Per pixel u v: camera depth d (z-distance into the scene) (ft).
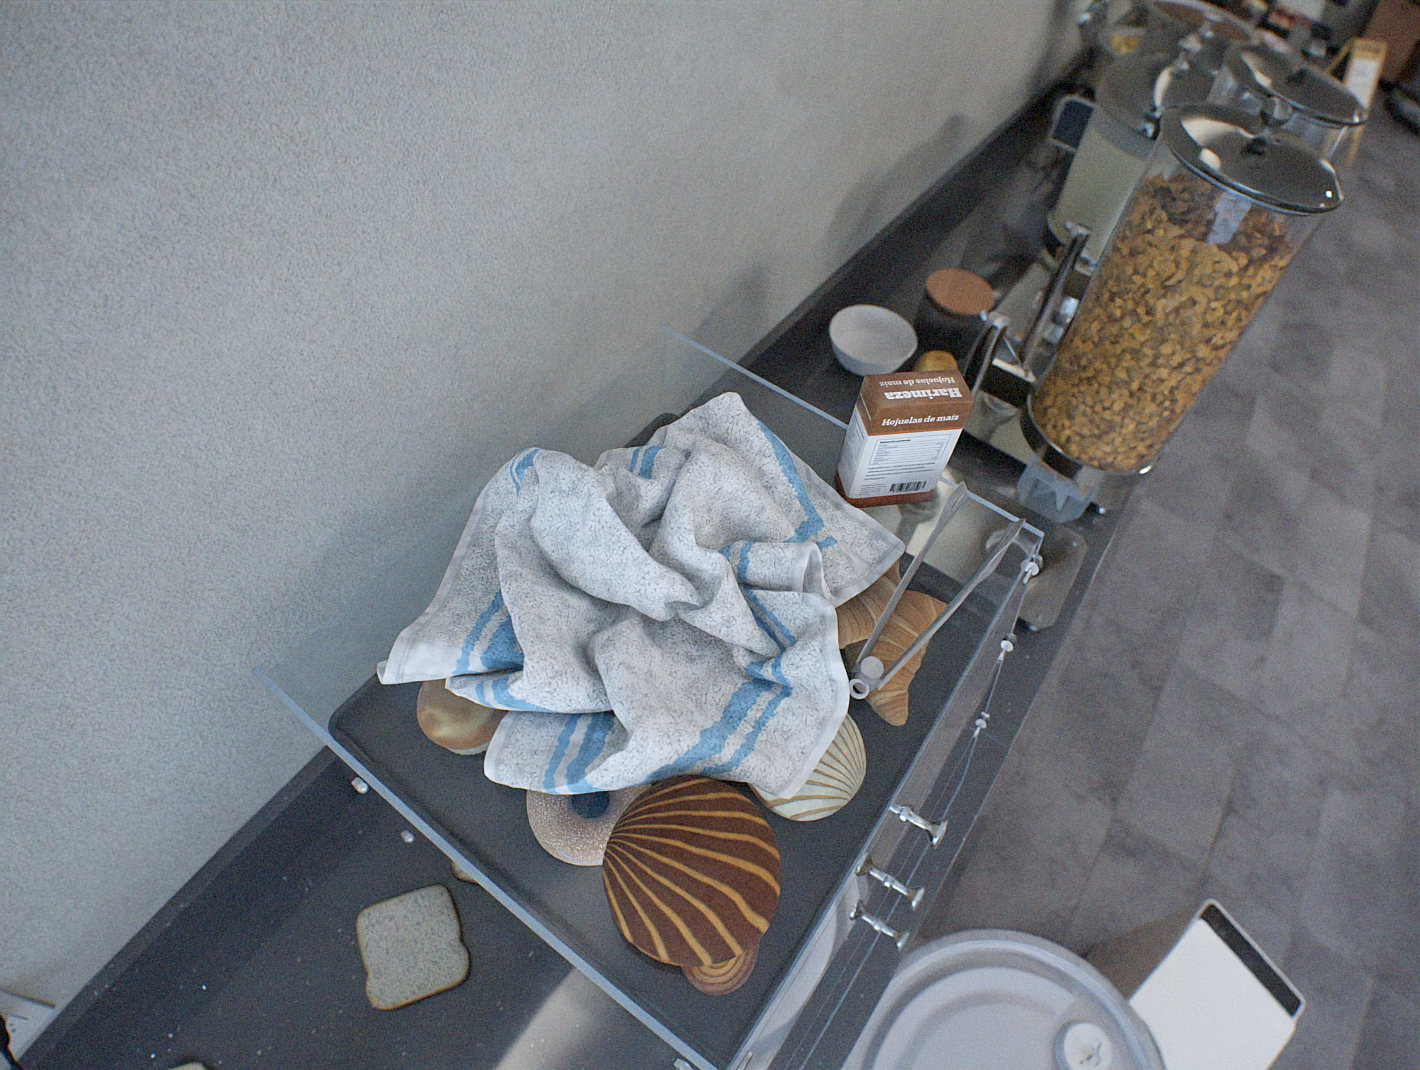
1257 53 2.484
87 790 1.803
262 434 1.773
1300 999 4.074
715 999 1.672
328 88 1.455
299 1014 2.404
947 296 4.325
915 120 4.237
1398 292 11.553
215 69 1.249
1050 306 3.623
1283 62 2.443
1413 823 6.264
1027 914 5.708
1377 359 10.321
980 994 3.207
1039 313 3.677
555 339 2.556
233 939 2.513
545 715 1.543
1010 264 5.186
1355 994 5.397
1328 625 7.478
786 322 4.112
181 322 1.457
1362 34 17.645
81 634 1.595
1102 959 5.101
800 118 3.144
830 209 3.904
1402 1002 5.342
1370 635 7.446
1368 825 6.242
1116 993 3.193
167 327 1.437
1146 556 7.807
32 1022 1.914
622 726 1.511
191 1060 2.275
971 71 4.584
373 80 1.529
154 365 1.453
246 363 1.638
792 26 2.721
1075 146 5.712
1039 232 5.467
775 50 2.718
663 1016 1.602
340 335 1.820
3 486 1.294
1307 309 10.844
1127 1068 3.060
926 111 4.305
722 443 1.833
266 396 1.728
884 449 1.776
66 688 1.620
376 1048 2.373
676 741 1.395
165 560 1.706
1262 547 8.012
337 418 1.948
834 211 3.960
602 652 1.514
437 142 1.755
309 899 2.619
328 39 1.396
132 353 1.400
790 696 1.601
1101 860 5.978
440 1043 2.403
